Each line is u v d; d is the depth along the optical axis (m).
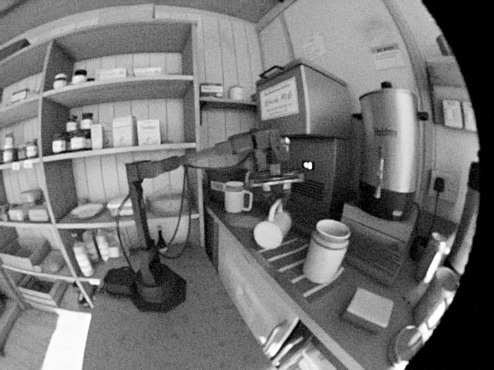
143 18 0.559
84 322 0.691
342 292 0.195
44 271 0.615
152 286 0.405
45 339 0.379
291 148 0.744
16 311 0.414
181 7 0.838
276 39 0.848
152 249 0.444
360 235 0.327
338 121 0.477
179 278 0.527
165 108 0.952
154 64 0.881
